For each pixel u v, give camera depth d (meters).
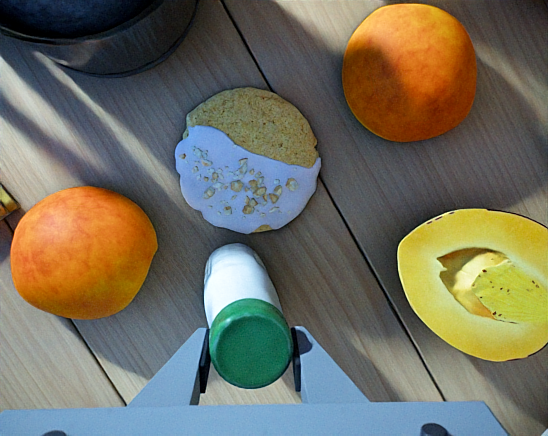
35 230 0.268
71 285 0.266
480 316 0.297
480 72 0.321
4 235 0.304
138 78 0.303
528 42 0.322
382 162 0.320
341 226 0.322
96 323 0.314
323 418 0.135
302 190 0.306
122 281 0.274
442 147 0.323
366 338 0.330
